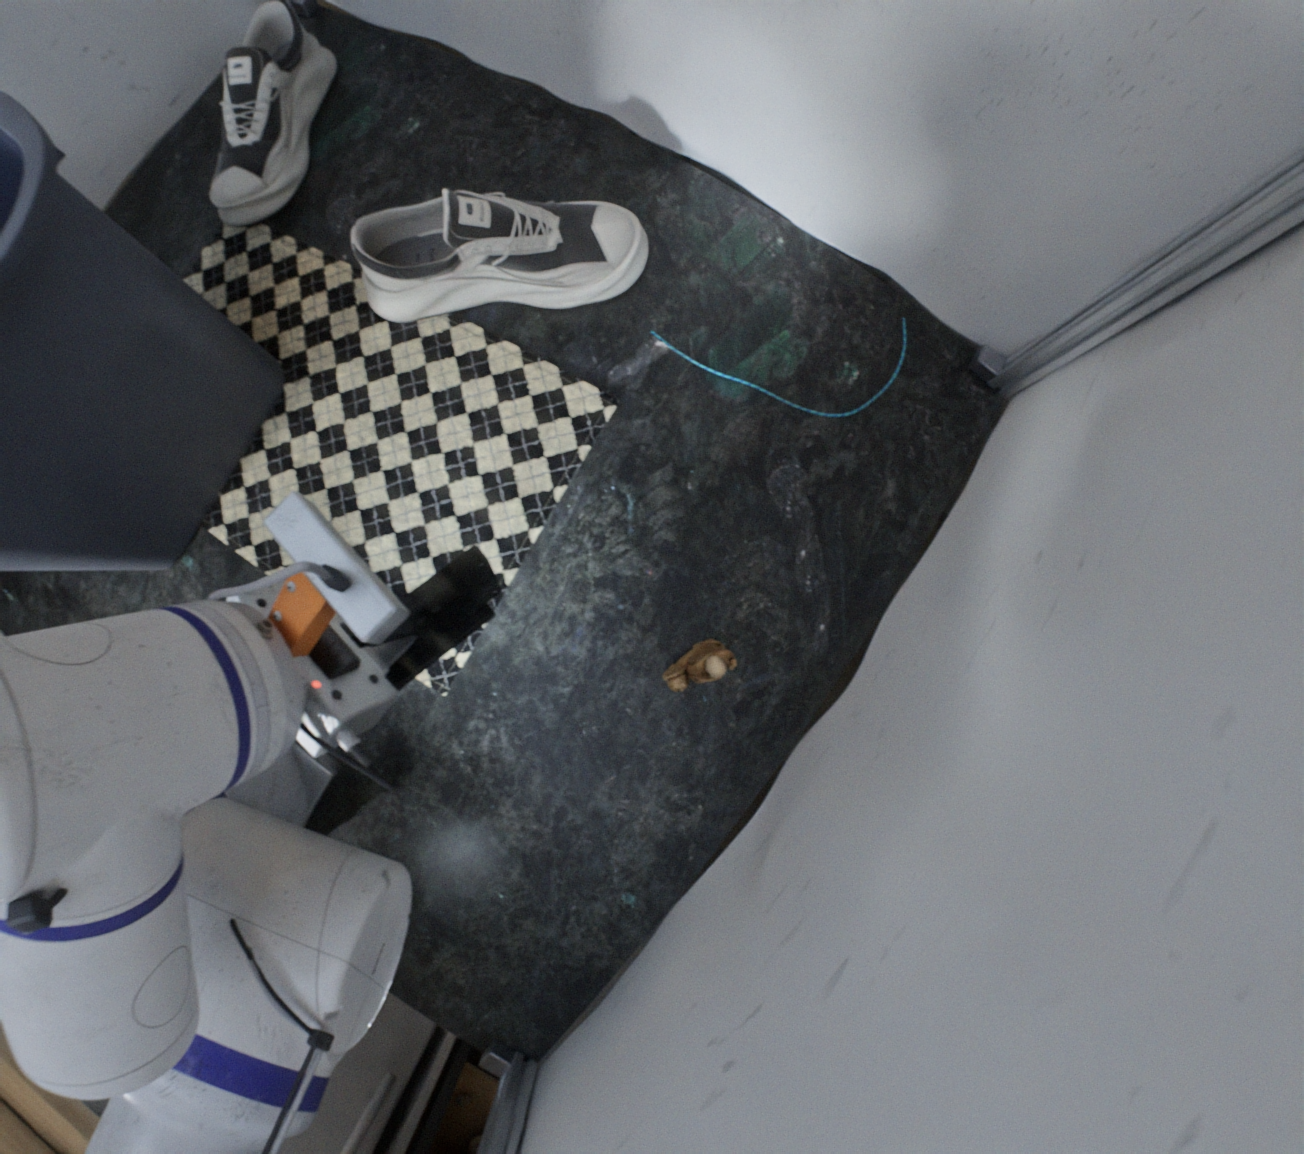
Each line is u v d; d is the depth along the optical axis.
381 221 0.544
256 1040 0.299
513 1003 0.612
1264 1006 0.112
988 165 0.424
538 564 0.633
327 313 0.641
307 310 0.641
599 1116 0.413
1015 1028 0.183
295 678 0.295
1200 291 0.347
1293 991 0.107
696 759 0.625
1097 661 0.278
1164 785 0.199
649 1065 0.410
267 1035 0.305
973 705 0.380
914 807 0.362
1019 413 0.589
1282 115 0.225
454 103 0.658
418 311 0.616
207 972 0.310
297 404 0.636
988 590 0.444
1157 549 0.278
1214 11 0.205
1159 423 0.330
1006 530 0.478
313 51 0.608
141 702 0.204
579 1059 0.541
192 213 0.653
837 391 0.641
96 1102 0.557
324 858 0.397
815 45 0.411
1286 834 0.138
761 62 0.464
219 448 0.587
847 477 0.637
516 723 0.626
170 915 0.221
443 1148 1.178
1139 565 0.286
